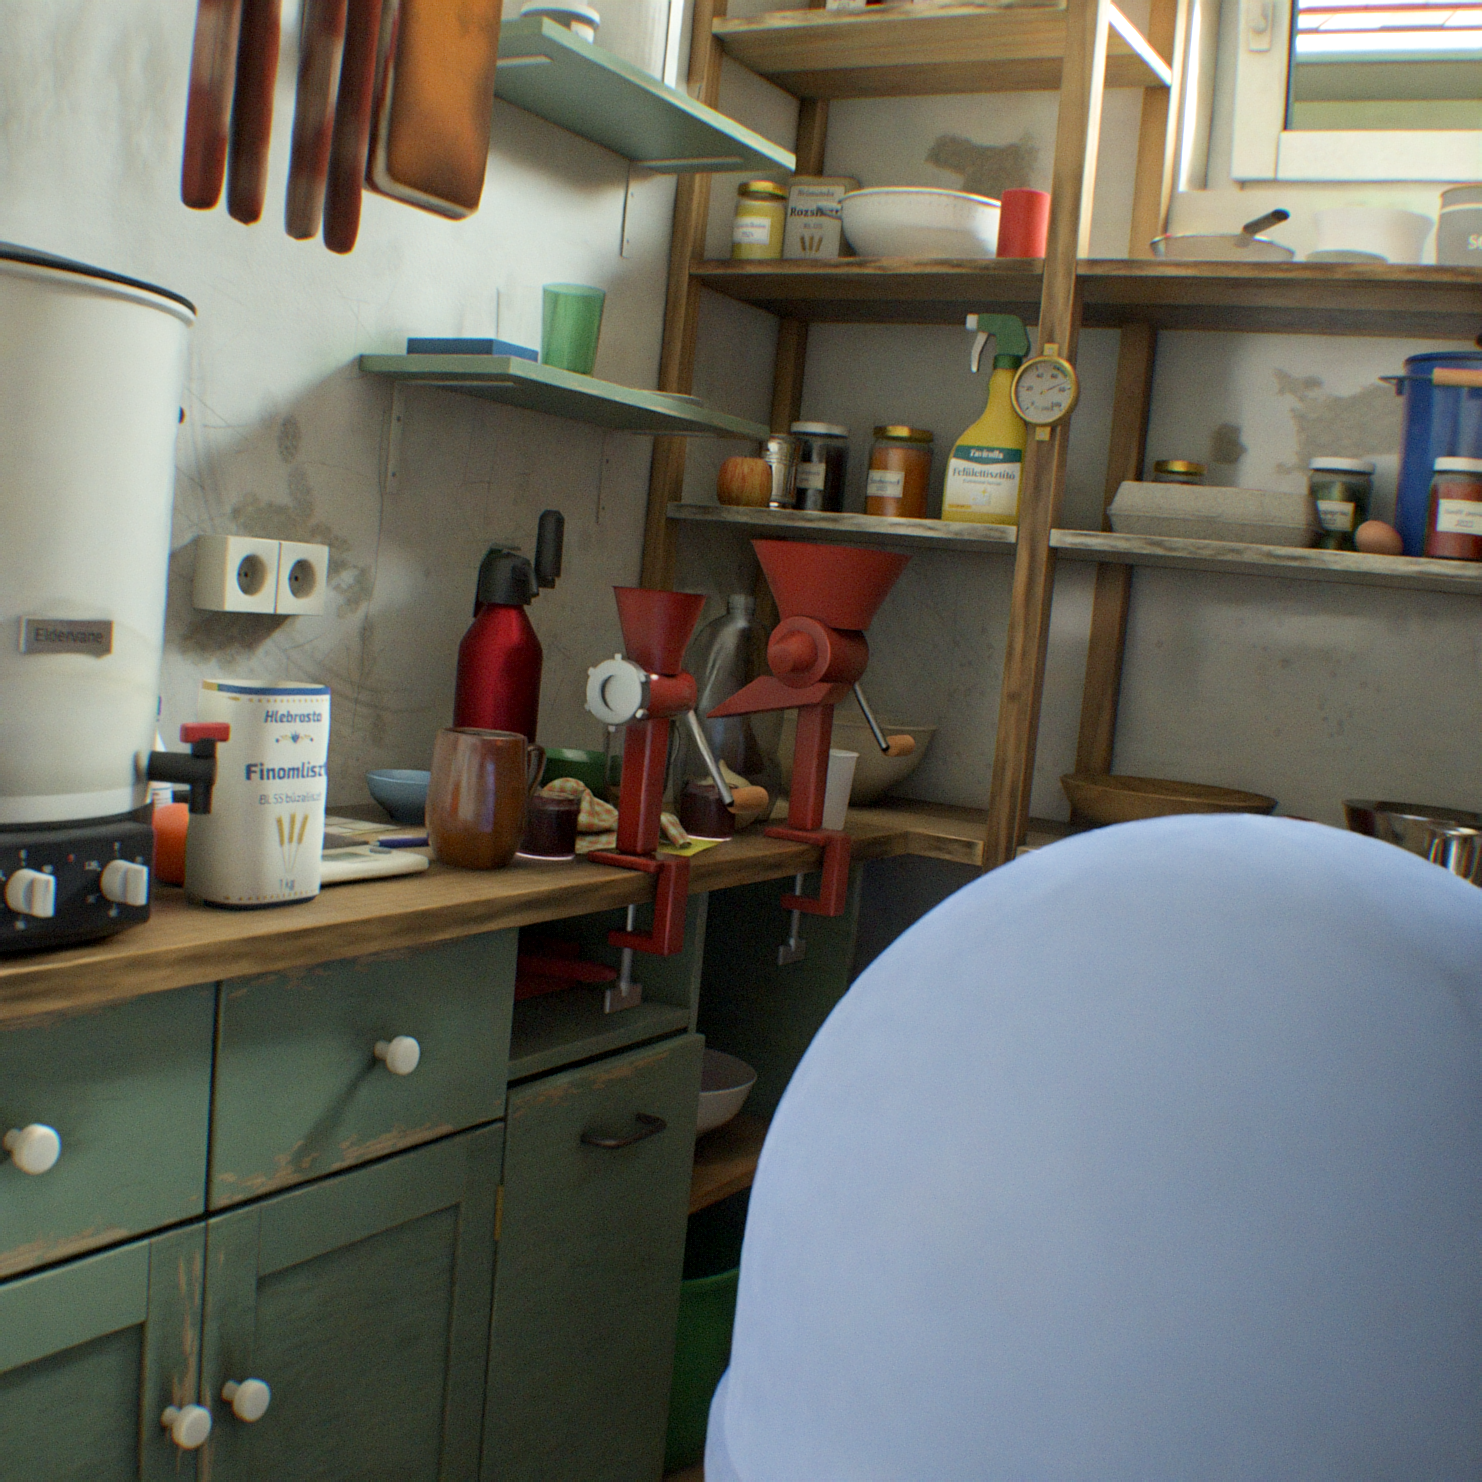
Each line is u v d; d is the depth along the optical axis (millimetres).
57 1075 1151
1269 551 2012
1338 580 2238
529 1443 1713
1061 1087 691
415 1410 1554
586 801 1852
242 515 1780
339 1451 1466
